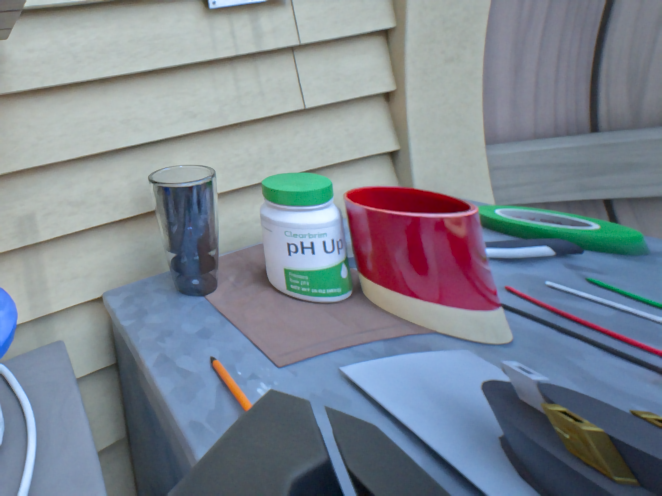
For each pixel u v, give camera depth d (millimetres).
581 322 448
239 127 614
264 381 361
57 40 514
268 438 97
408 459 102
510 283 491
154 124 559
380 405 346
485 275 404
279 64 623
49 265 537
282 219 446
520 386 318
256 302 460
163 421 392
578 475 294
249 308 452
